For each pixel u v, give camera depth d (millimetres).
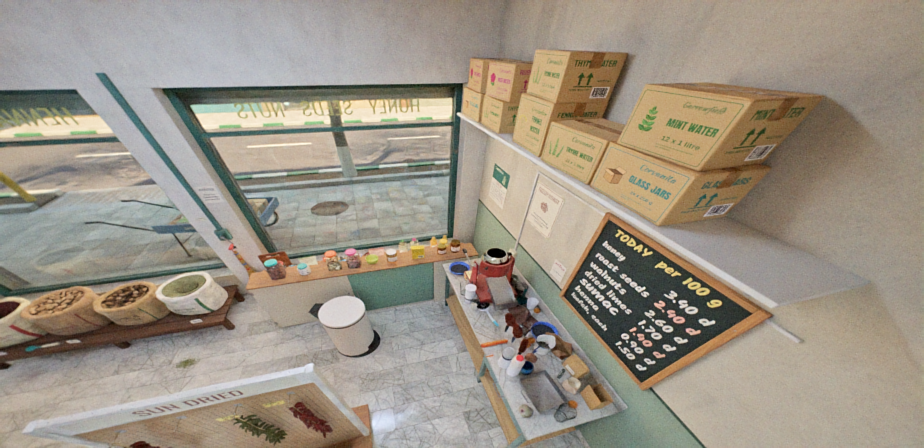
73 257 3804
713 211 911
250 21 1667
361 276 2622
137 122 1858
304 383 1187
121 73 1693
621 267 1420
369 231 4420
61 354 2654
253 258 2931
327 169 6205
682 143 799
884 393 725
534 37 1698
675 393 1295
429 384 2473
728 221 935
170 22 1592
